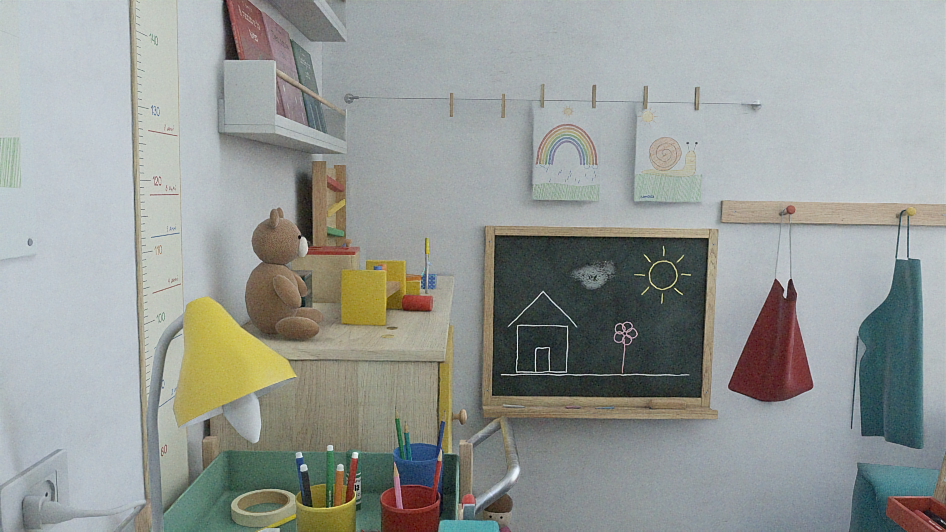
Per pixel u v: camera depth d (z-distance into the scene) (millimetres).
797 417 2378
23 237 721
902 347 2265
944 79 2275
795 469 2395
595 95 2234
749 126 2285
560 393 2351
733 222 2297
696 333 2336
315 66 2159
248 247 1515
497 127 2279
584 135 2253
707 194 2305
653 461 2388
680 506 2404
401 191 2296
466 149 2285
